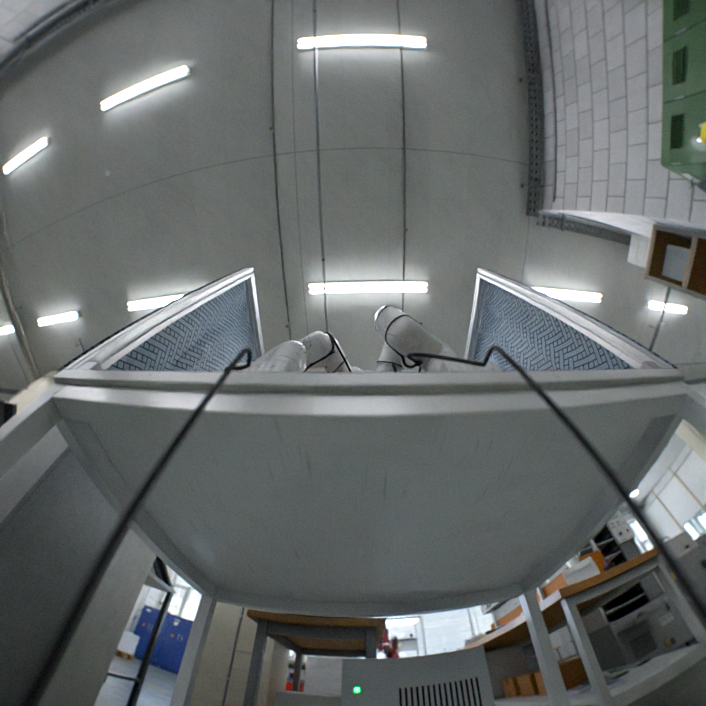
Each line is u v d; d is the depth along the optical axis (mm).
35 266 3139
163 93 2190
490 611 2199
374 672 314
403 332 576
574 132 1844
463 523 482
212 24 1767
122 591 807
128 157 2562
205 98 2311
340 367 868
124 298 3540
